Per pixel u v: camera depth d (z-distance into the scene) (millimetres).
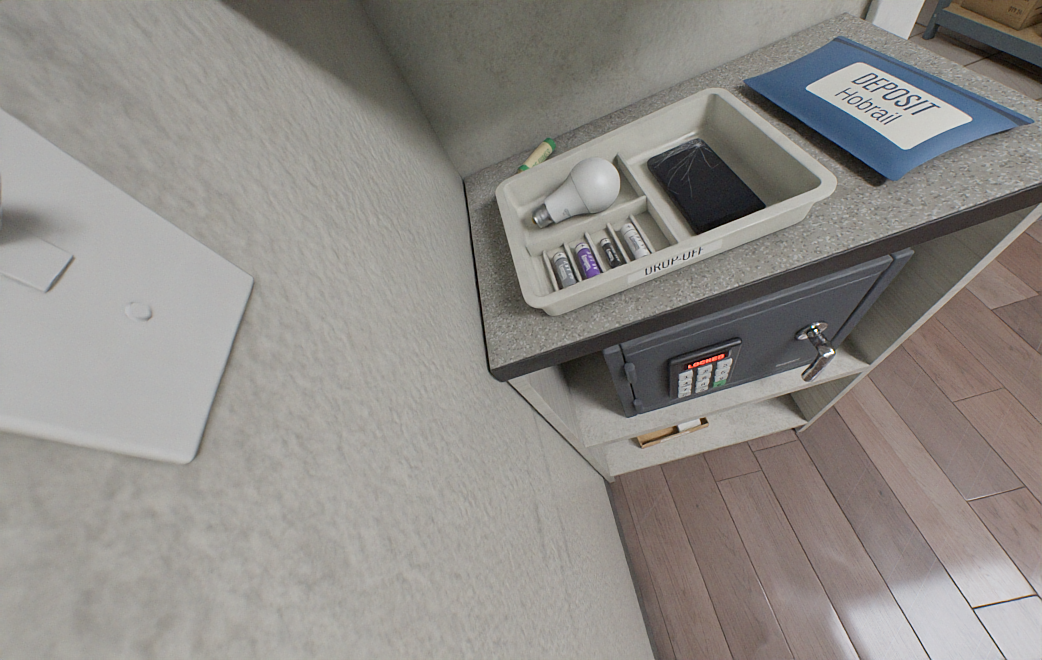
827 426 983
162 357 98
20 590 66
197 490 100
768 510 934
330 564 132
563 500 499
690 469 1041
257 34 196
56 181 88
